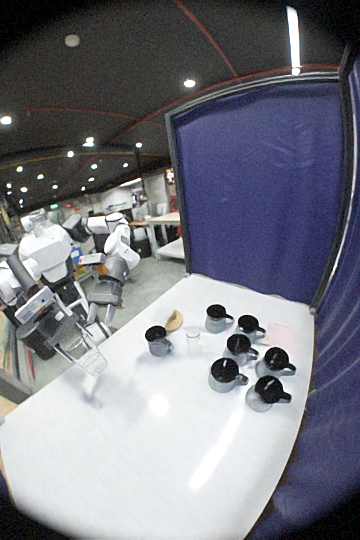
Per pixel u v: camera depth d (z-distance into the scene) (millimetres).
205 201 771
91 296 403
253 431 265
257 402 296
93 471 174
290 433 223
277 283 733
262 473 152
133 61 558
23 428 223
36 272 300
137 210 7695
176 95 1218
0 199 939
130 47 394
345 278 366
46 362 1163
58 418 303
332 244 445
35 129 999
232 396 380
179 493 140
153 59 573
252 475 155
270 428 258
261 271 747
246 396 353
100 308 1968
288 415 272
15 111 538
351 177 273
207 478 172
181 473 191
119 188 9532
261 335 517
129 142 2678
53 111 864
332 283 476
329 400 197
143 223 3361
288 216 548
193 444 265
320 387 285
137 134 2340
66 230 670
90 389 429
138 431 306
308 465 105
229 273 908
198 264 1050
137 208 7659
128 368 518
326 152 312
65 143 1749
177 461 223
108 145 2194
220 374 455
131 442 273
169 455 240
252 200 619
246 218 688
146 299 2045
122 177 6341
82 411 347
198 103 447
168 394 418
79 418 322
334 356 267
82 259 374
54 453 189
